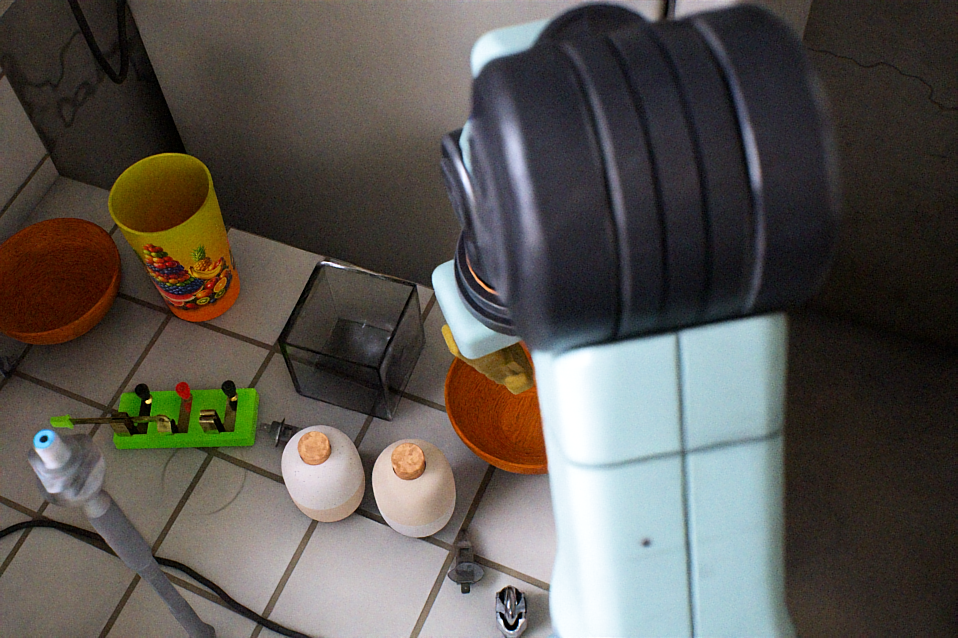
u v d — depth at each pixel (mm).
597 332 240
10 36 917
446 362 831
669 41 230
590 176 220
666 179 219
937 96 1338
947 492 1562
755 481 265
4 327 875
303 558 762
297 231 1141
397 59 854
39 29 946
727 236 223
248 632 739
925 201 1477
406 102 891
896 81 1348
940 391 1648
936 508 1552
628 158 220
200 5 914
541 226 222
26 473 841
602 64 229
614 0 711
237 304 896
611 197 222
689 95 221
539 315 234
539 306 232
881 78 1355
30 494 830
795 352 1727
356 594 741
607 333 242
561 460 281
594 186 220
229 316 891
